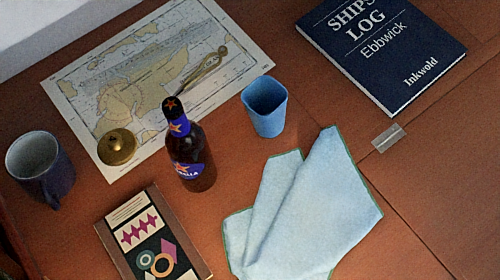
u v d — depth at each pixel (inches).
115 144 43.37
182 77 47.92
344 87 47.08
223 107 46.44
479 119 45.25
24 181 39.80
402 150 44.07
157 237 40.44
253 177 43.28
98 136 45.32
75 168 44.06
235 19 50.97
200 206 42.23
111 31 50.67
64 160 41.61
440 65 46.98
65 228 41.67
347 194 42.12
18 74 48.62
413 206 41.79
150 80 47.85
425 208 41.69
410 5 50.24
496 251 39.98
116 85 47.69
